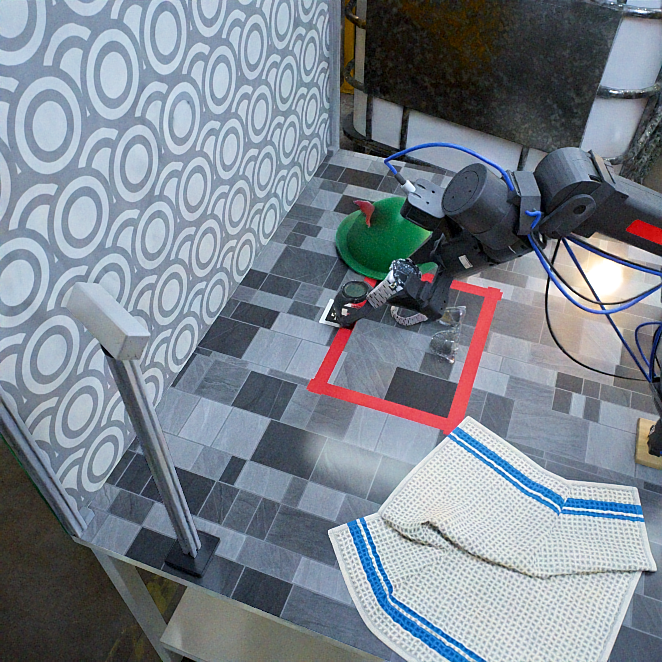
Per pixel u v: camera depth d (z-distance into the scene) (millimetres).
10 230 706
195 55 960
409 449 1076
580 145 1931
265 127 1259
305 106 1429
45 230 757
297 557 954
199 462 1060
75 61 732
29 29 660
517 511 998
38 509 1768
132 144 871
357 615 899
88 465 978
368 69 2164
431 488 1025
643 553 951
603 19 1672
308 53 1366
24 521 1745
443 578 930
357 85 2240
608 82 1800
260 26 1130
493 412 1126
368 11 2032
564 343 1231
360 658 1305
